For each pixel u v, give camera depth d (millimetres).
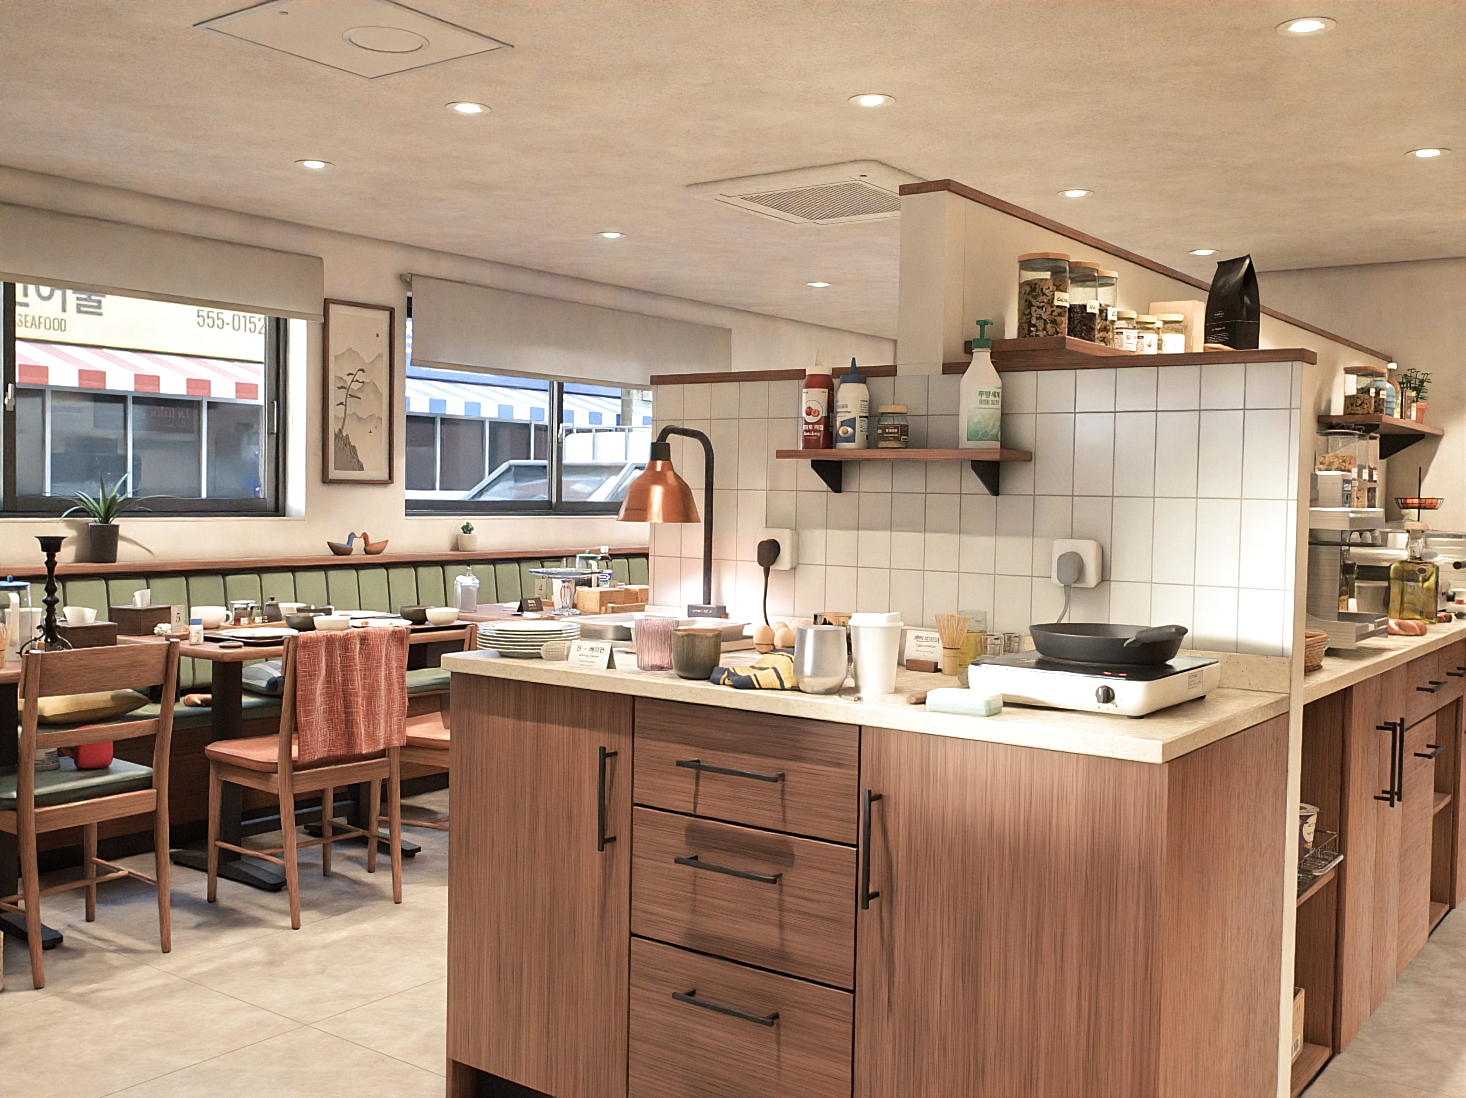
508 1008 2610
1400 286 5823
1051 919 1975
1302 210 4834
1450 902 3873
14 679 3414
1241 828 2149
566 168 4409
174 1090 2784
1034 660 2202
